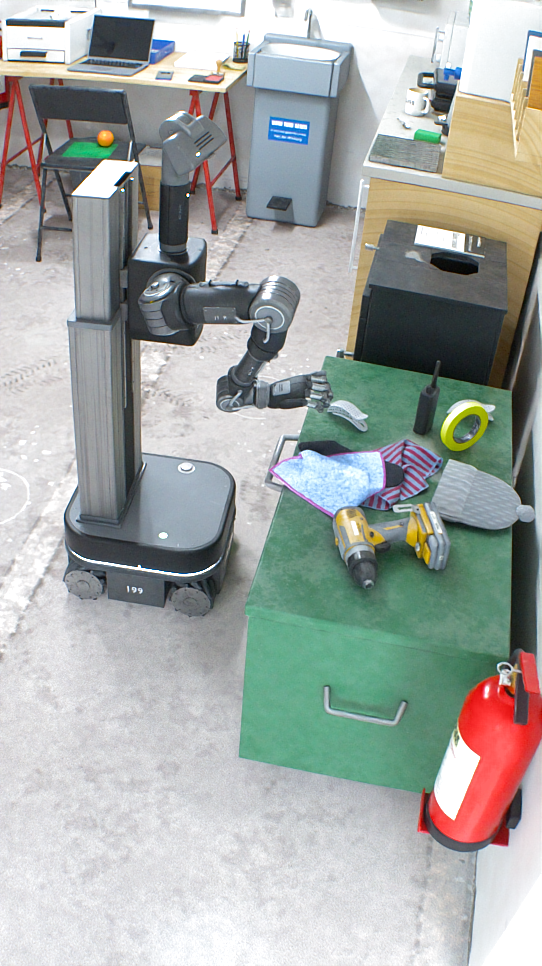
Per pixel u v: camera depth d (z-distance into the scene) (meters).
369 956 1.815
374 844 2.021
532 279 2.945
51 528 2.673
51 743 2.121
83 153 3.846
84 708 2.210
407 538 1.849
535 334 2.671
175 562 2.325
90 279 1.905
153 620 2.452
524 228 2.774
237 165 4.673
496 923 1.634
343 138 4.487
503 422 2.275
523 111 2.028
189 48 4.276
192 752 2.154
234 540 2.722
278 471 2.000
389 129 3.059
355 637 1.730
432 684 1.781
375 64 4.202
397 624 1.722
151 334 2.033
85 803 2.012
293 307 1.799
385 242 2.595
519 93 2.186
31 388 3.202
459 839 1.643
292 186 4.366
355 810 2.084
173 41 4.229
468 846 1.651
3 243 4.087
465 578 1.836
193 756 2.146
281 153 4.259
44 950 1.735
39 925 1.775
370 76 4.247
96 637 2.384
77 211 1.802
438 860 2.005
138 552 2.315
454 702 1.806
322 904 1.896
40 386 3.217
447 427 2.084
